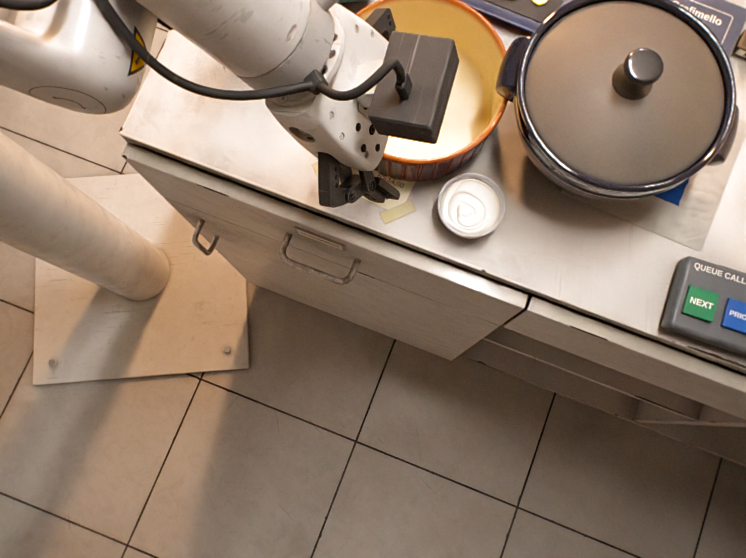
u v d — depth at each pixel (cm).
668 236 78.3
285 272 124.1
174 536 160.0
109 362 166.6
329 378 166.7
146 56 40.7
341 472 162.4
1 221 102.5
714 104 68.9
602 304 76.9
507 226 78.7
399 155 79.7
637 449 163.1
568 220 78.8
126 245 141.6
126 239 141.6
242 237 105.7
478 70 81.3
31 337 169.1
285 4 41.6
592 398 155.6
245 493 161.7
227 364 166.3
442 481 161.9
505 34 83.4
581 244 78.3
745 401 81.3
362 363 167.4
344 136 50.8
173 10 38.4
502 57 74.5
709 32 70.2
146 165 82.7
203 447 163.8
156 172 84.3
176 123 81.4
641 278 77.5
